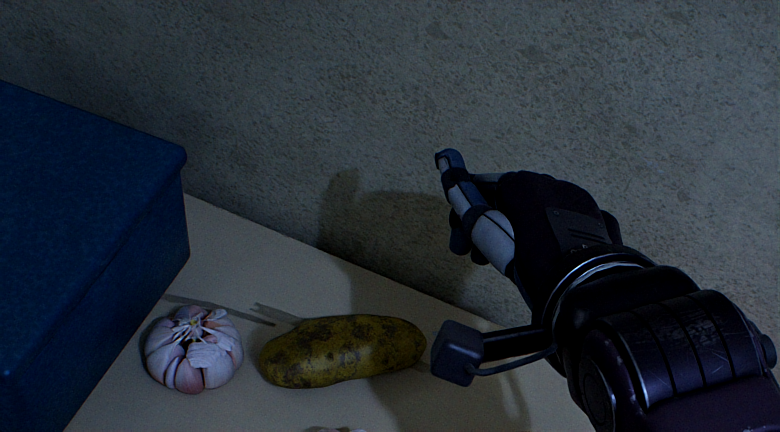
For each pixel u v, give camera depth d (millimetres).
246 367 925
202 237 978
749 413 570
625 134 816
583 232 691
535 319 655
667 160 818
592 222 704
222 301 951
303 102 902
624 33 762
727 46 742
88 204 852
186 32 896
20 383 802
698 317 588
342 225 981
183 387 894
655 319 587
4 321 799
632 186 845
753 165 796
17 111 884
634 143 818
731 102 769
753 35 731
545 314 647
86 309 843
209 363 890
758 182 804
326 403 918
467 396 935
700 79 765
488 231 701
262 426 902
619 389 579
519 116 838
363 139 906
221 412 904
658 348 577
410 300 972
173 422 895
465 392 936
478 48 811
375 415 918
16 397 808
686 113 787
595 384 593
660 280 627
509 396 939
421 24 814
